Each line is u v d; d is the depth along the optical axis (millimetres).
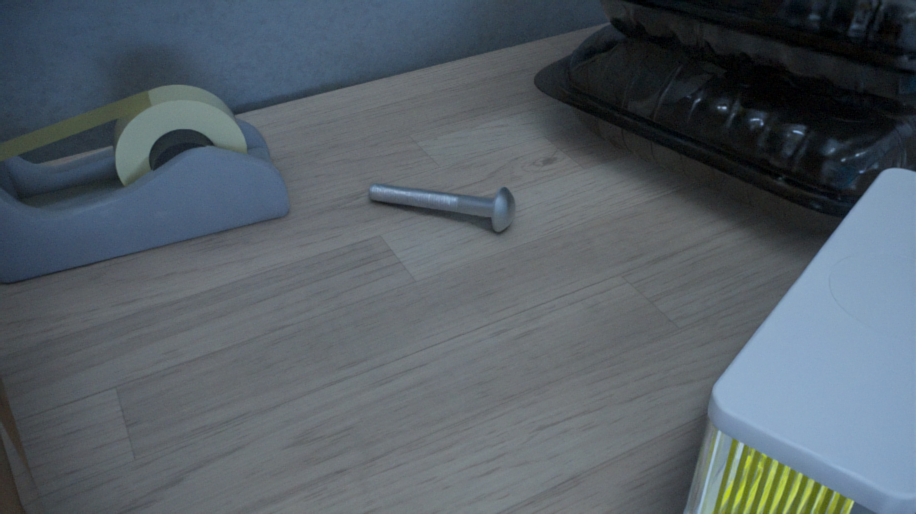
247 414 341
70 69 507
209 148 418
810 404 232
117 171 421
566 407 340
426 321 384
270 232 444
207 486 313
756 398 234
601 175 480
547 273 410
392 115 545
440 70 598
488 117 540
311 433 333
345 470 318
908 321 257
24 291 409
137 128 413
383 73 613
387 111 550
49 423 340
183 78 544
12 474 268
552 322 381
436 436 330
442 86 577
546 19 657
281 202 447
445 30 618
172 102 413
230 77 559
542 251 424
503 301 394
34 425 340
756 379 240
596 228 439
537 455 321
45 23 487
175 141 413
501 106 551
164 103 411
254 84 570
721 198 458
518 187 472
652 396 344
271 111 554
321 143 518
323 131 531
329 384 354
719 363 358
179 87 426
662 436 327
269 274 415
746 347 250
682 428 330
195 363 366
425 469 317
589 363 360
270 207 446
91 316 393
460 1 611
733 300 390
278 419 339
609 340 371
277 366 363
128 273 418
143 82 533
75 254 417
